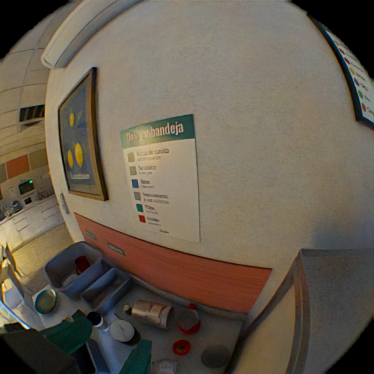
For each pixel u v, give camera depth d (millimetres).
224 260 338
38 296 377
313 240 209
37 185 2758
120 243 542
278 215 238
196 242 358
